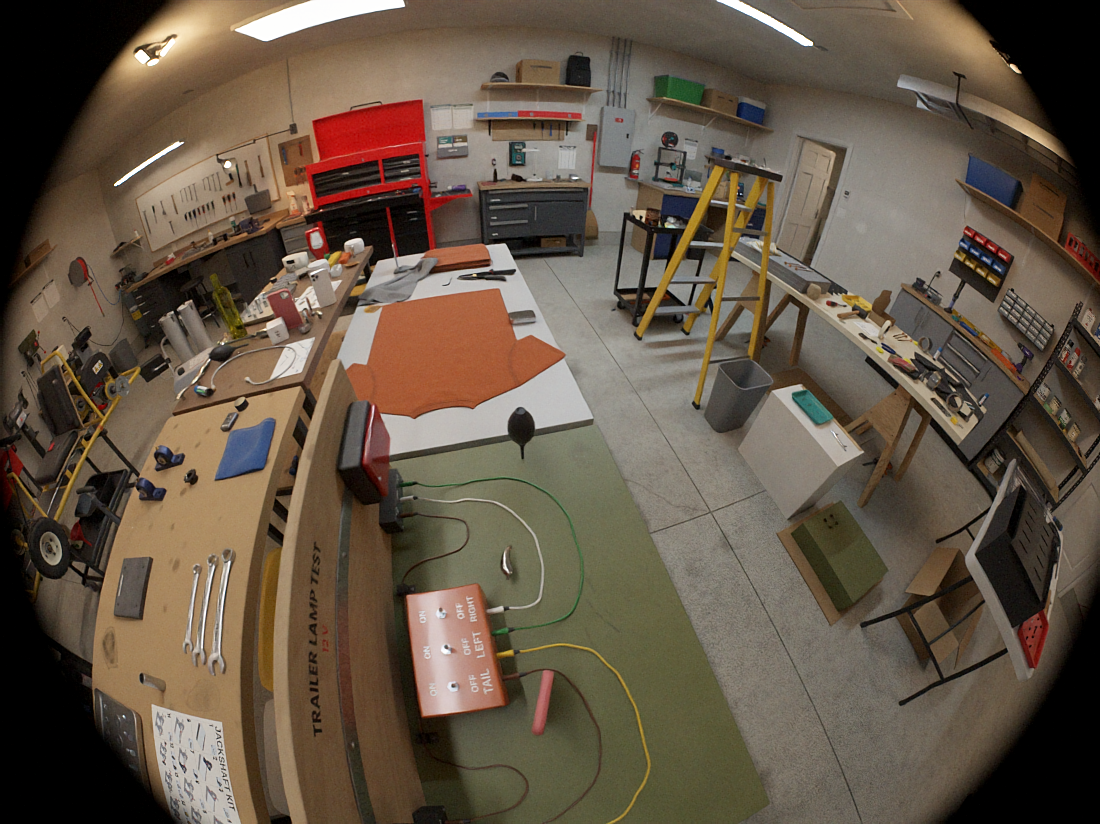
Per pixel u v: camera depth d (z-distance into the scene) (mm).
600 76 2770
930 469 1704
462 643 409
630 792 304
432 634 413
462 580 555
